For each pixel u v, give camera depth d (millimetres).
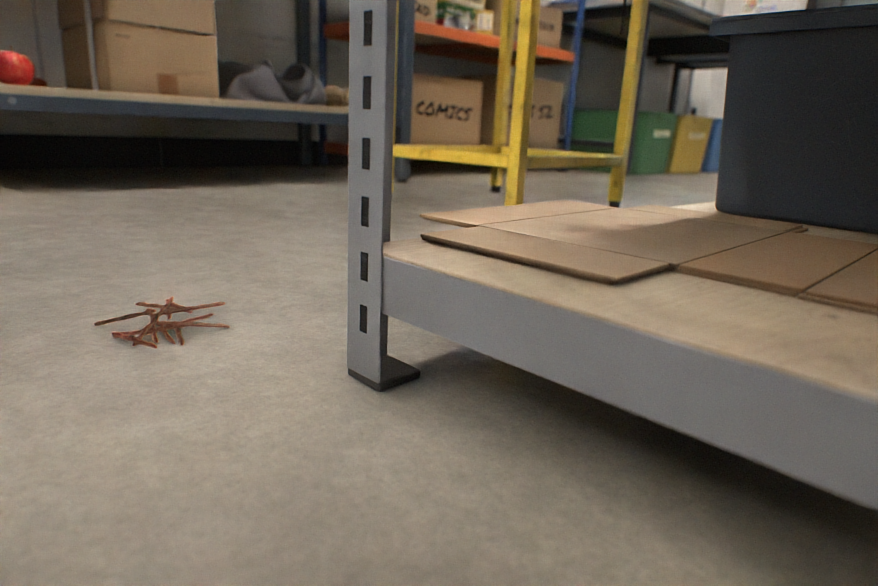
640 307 307
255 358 475
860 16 568
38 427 358
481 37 2274
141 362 457
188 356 472
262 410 392
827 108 611
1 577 243
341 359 482
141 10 1393
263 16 2123
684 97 4441
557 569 263
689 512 308
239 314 578
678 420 269
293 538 274
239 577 250
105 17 1675
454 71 2808
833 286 348
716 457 363
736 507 314
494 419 396
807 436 231
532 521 295
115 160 1898
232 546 267
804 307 323
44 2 1684
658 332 272
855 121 597
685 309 308
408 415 395
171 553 261
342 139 2468
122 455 333
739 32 644
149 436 354
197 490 306
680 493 324
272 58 2181
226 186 1589
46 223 972
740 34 655
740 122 673
